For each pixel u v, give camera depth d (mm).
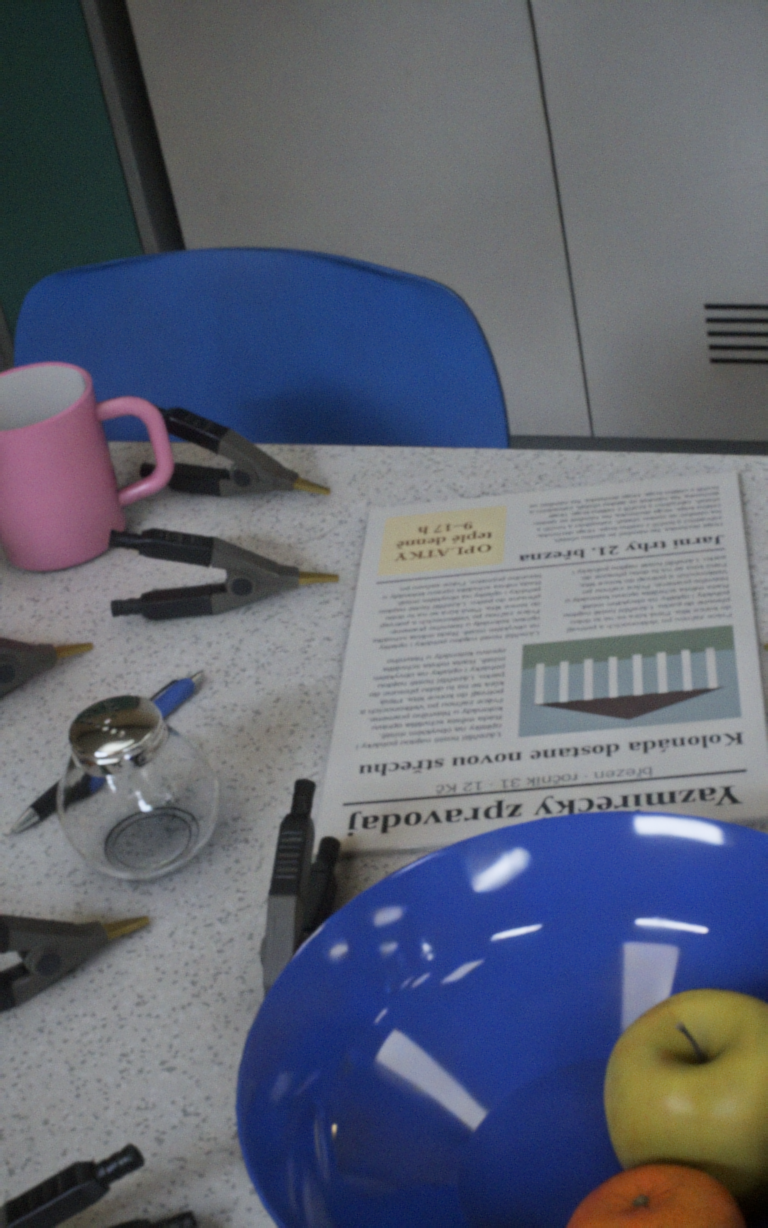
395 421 1346
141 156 2450
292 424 1391
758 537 1050
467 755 937
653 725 931
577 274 2324
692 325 2314
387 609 1048
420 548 1091
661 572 1032
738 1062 663
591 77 2169
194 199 2433
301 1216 659
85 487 1124
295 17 2241
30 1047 832
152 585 1116
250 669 1033
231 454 1158
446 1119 745
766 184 2177
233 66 2305
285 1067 719
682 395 2375
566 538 1074
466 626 1023
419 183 2320
